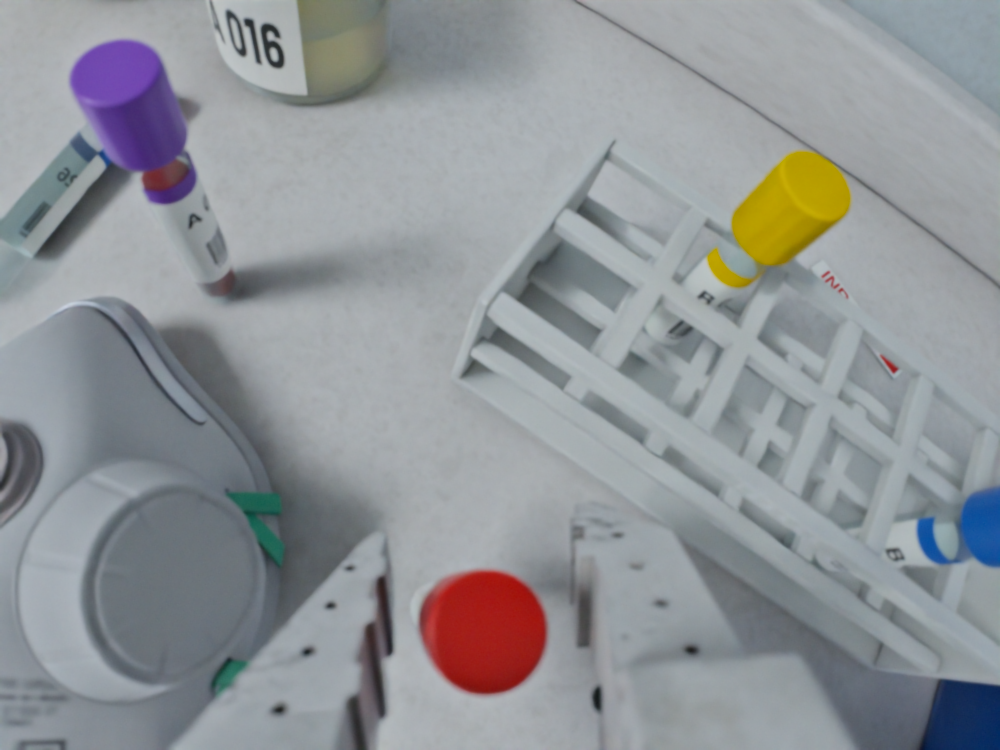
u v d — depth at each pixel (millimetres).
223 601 108
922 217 223
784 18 193
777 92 217
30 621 88
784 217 106
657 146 214
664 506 166
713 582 166
